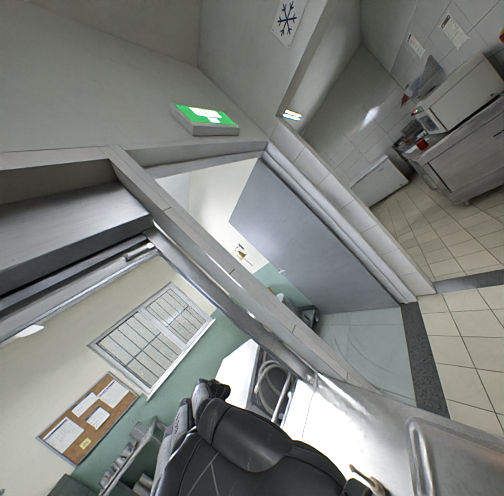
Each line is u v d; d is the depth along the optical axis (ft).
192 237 1.396
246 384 2.945
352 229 3.835
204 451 0.235
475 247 3.824
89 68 1.683
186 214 1.473
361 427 1.194
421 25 4.371
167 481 0.219
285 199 4.217
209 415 0.269
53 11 1.809
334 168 13.369
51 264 1.091
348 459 1.106
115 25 2.238
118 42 2.270
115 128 1.490
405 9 4.395
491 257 3.386
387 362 3.518
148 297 8.181
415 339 3.424
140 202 1.537
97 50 1.911
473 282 3.327
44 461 4.535
